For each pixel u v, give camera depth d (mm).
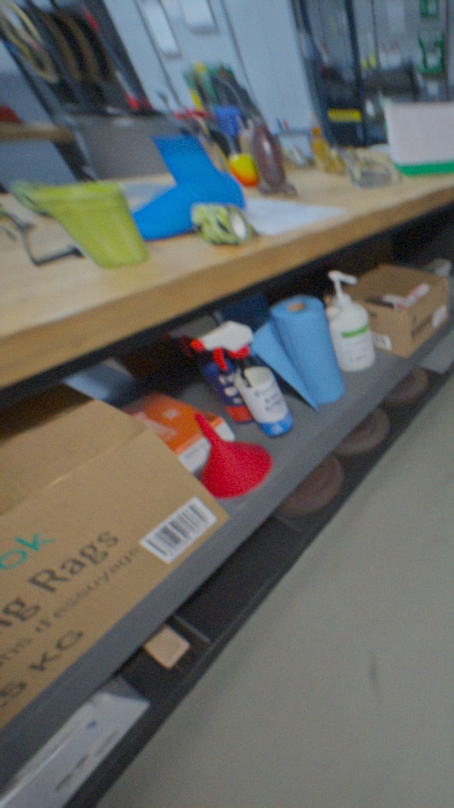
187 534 565
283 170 815
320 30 4226
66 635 449
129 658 713
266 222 633
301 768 649
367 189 903
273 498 723
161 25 2637
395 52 3853
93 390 917
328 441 838
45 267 450
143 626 543
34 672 429
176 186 575
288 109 2616
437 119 1032
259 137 759
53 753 525
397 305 1068
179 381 949
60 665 453
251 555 877
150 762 654
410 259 1677
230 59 2574
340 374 883
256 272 526
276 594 882
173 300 436
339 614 848
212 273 469
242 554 879
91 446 436
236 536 662
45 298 377
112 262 441
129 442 449
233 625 766
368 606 862
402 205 806
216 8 2394
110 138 1582
